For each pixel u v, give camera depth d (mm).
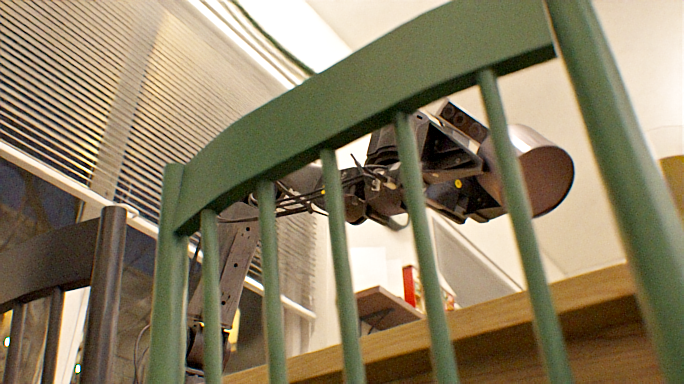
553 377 316
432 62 425
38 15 1518
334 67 492
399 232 2633
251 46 2220
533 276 339
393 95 433
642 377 498
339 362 610
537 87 3104
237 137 534
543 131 3370
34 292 649
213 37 2113
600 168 340
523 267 345
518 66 402
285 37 2419
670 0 2691
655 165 328
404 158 417
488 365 578
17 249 708
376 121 443
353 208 830
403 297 2131
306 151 469
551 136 3404
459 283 3075
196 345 939
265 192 492
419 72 428
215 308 489
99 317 592
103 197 1574
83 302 1461
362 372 391
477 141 734
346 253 428
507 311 532
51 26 1550
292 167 484
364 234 2380
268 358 434
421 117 797
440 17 444
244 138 526
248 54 2191
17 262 693
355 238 2313
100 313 594
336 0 2676
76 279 630
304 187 884
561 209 3974
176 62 1893
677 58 2958
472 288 3172
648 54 2936
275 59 2297
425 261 383
